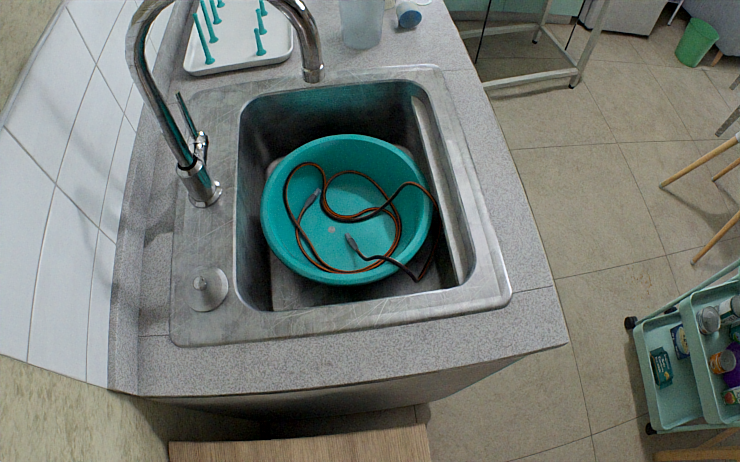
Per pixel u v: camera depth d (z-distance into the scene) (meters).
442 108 0.704
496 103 1.897
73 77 0.418
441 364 0.511
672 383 1.179
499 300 0.546
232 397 0.532
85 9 0.430
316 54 0.418
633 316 1.376
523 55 2.076
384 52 0.776
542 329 0.530
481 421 1.262
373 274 0.642
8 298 0.283
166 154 0.664
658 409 1.100
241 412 0.790
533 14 2.182
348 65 0.757
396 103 0.786
